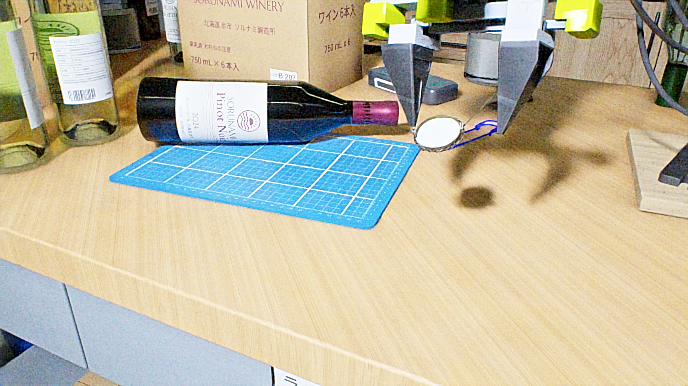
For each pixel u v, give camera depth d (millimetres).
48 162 617
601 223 504
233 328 392
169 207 523
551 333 368
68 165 610
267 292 405
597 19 340
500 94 354
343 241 471
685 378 332
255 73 859
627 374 335
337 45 861
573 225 500
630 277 427
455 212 520
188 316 412
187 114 611
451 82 846
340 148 656
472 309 390
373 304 394
